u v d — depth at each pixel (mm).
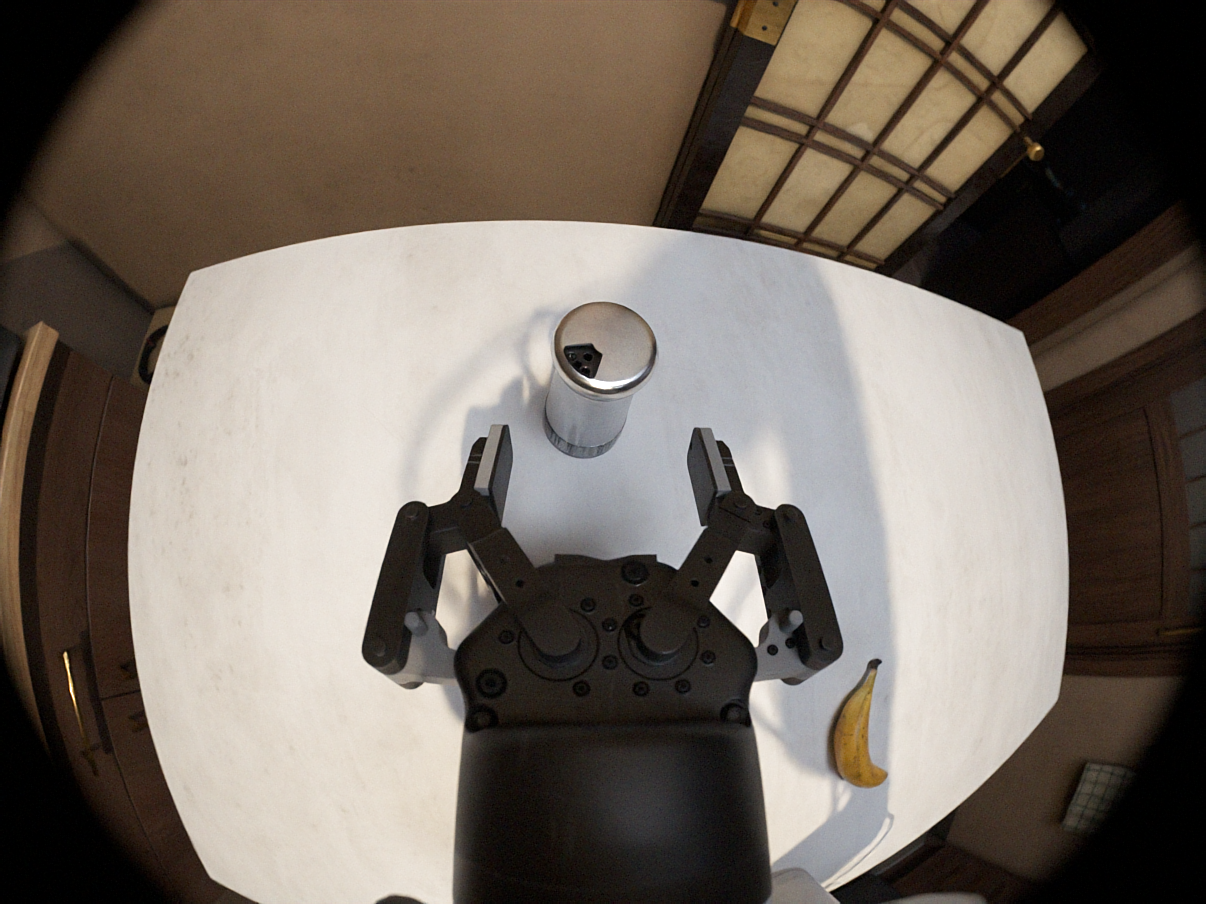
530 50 295
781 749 256
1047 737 481
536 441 302
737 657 92
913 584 314
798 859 216
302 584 244
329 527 261
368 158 407
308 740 205
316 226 508
